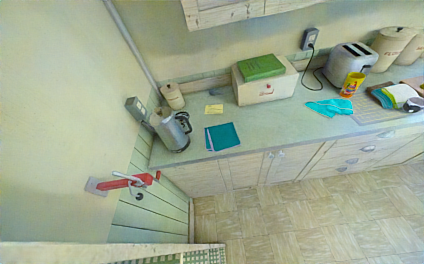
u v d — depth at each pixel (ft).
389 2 2.791
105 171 1.784
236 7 1.794
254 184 4.471
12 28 1.159
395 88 2.667
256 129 2.812
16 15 1.198
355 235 3.938
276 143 2.566
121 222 1.893
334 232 4.039
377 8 2.847
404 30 2.832
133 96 2.647
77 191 1.428
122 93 2.357
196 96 3.710
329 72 3.216
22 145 1.100
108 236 1.677
